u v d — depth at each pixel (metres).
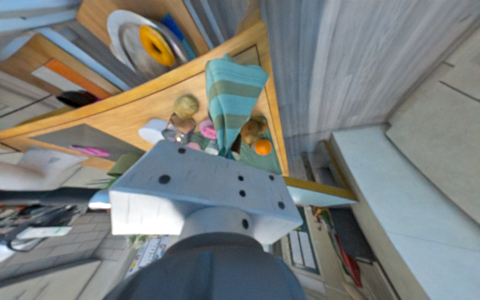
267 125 0.470
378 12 0.768
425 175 1.072
